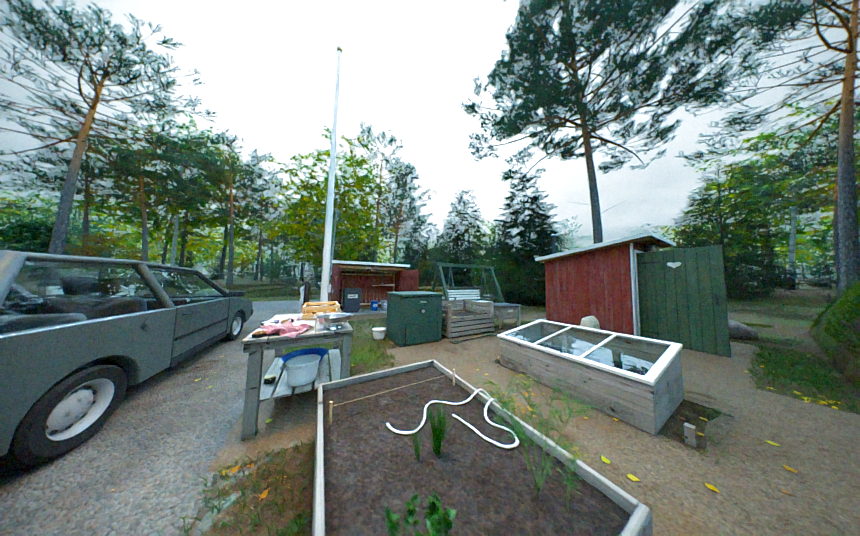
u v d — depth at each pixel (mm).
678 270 2947
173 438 1135
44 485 869
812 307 6901
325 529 516
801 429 1267
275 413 1359
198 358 2292
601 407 1426
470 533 510
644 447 1112
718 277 2629
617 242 3322
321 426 830
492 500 590
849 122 6163
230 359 2274
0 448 787
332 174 3718
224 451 1053
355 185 13756
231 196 15966
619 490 587
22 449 863
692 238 12683
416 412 983
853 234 5931
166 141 10374
